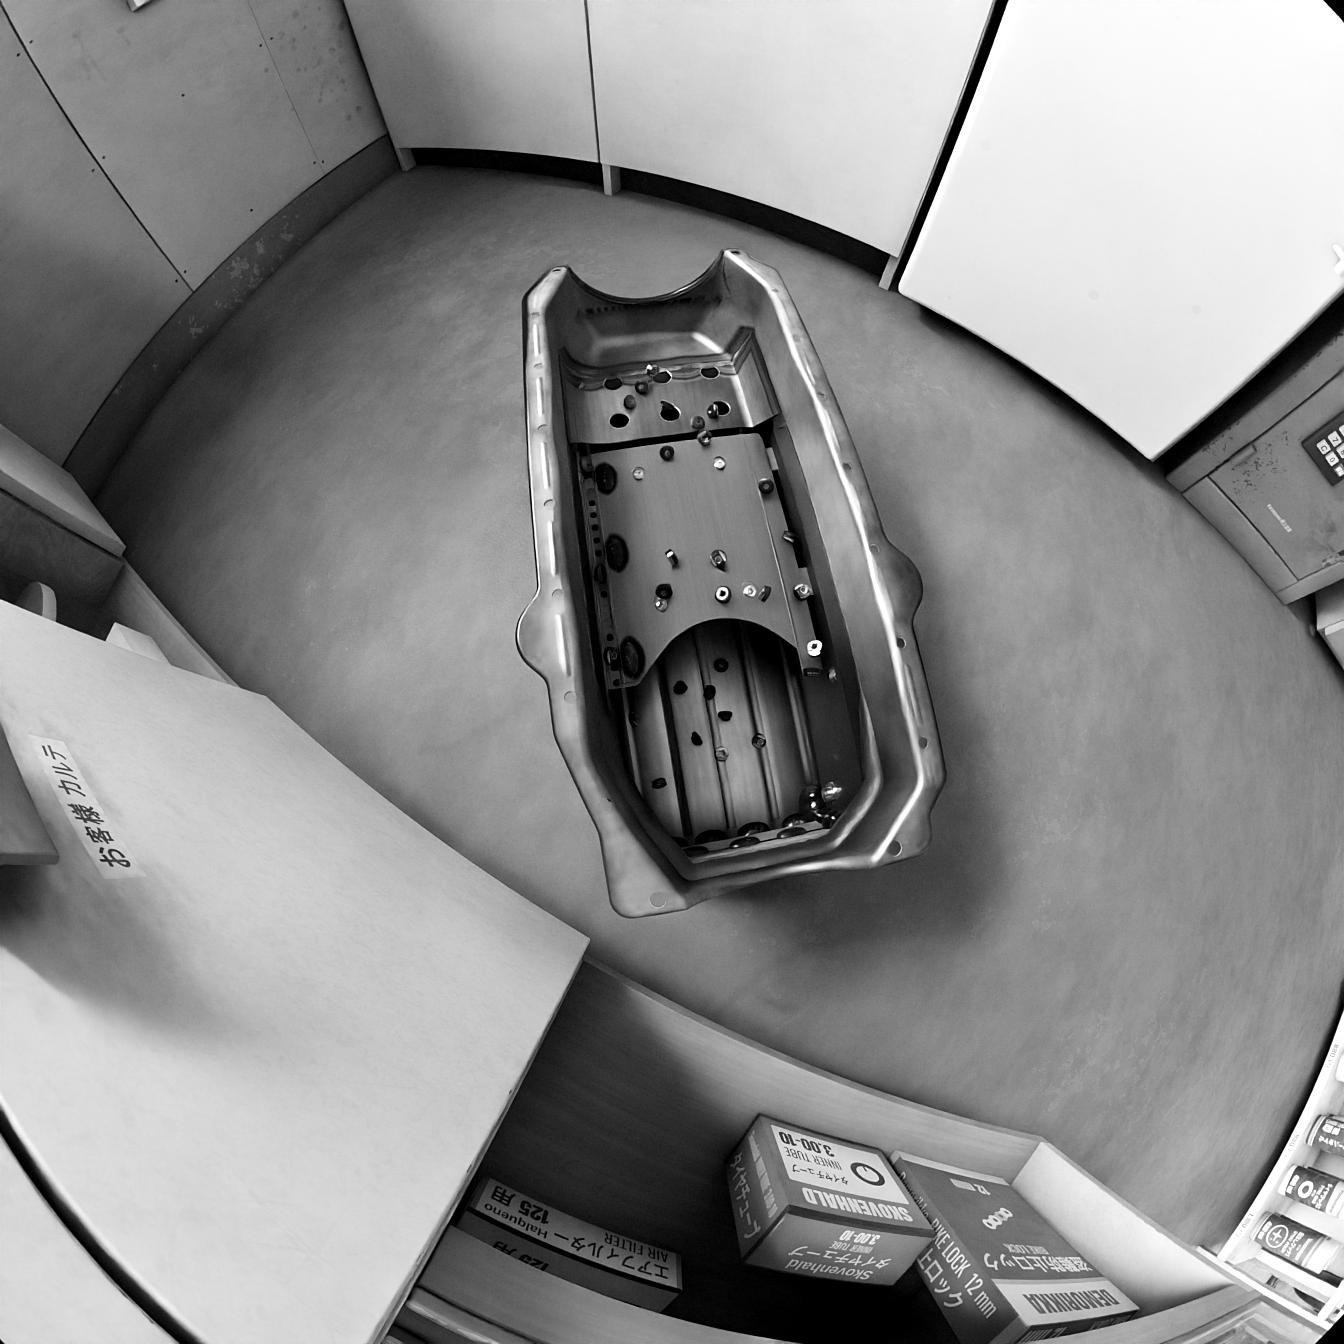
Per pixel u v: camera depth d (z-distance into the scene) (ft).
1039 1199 0.868
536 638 1.056
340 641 1.749
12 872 0.225
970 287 1.732
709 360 1.617
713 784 1.632
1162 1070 1.282
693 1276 0.982
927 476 1.897
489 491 1.879
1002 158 1.132
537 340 1.243
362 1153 0.293
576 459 1.457
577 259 2.204
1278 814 1.526
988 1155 1.056
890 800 1.064
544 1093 1.157
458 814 1.614
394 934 0.710
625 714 1.683
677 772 1.634
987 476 1.905
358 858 0.878
